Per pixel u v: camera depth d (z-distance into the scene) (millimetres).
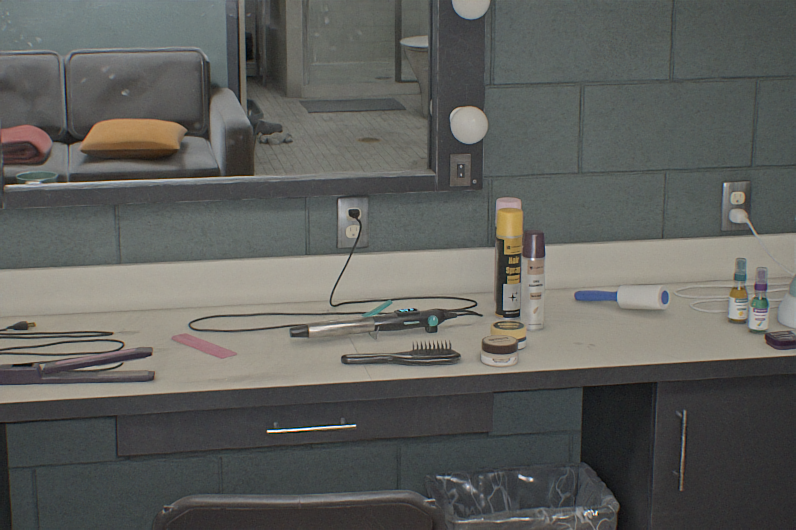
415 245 3675
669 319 3522
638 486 3428
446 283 3691
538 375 3205
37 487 3661
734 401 3328
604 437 3645
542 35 3603
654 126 3704
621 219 3748
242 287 3608
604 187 3720
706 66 3690
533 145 3664
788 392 3345
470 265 3690
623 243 3743
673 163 3735
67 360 3129
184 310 3578
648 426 3347
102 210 3527
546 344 3357
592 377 3227
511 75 3613
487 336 3264
